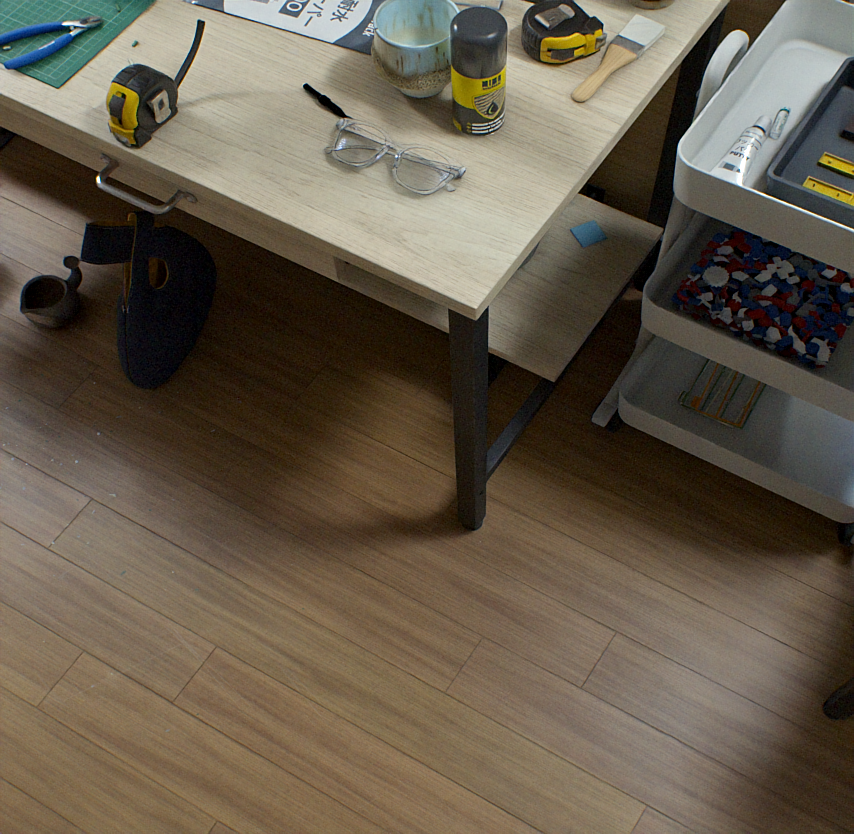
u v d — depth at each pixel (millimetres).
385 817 1568
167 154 1215
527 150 1207
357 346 1929
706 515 1769
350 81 1259
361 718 1633
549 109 1233
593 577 1726
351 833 1559
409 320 1951
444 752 1608
